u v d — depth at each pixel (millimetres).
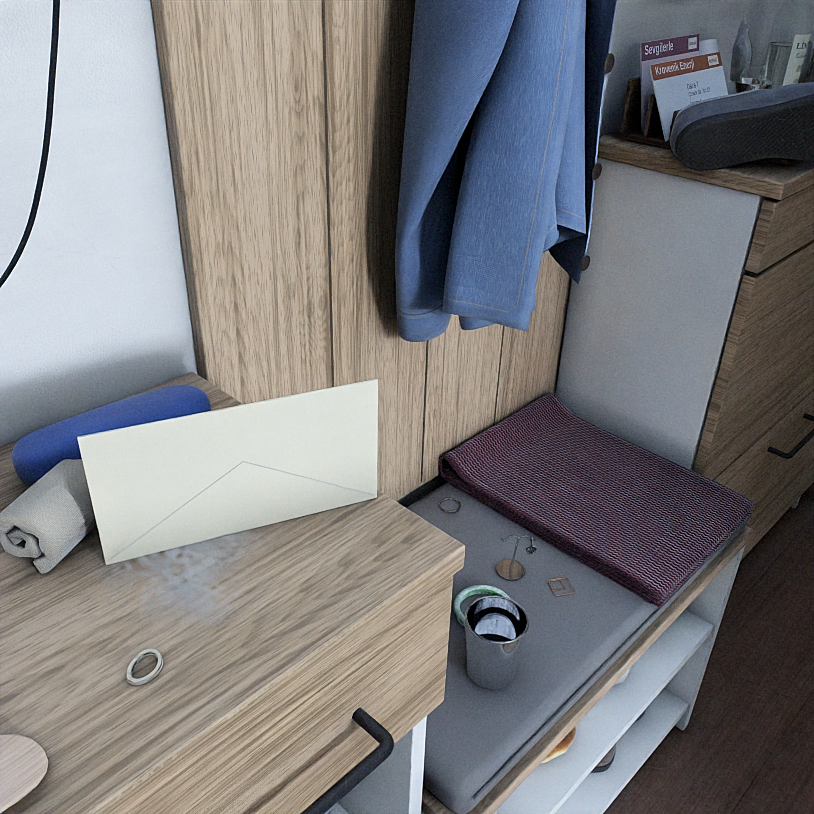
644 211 1115
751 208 1011
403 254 839
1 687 467
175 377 791
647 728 1309
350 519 603
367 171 843
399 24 799
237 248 761
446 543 583
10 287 640
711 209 1048
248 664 486
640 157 1086
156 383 777
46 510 532
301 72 737
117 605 524
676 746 1359
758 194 996
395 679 599
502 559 1031
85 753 433
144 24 637
